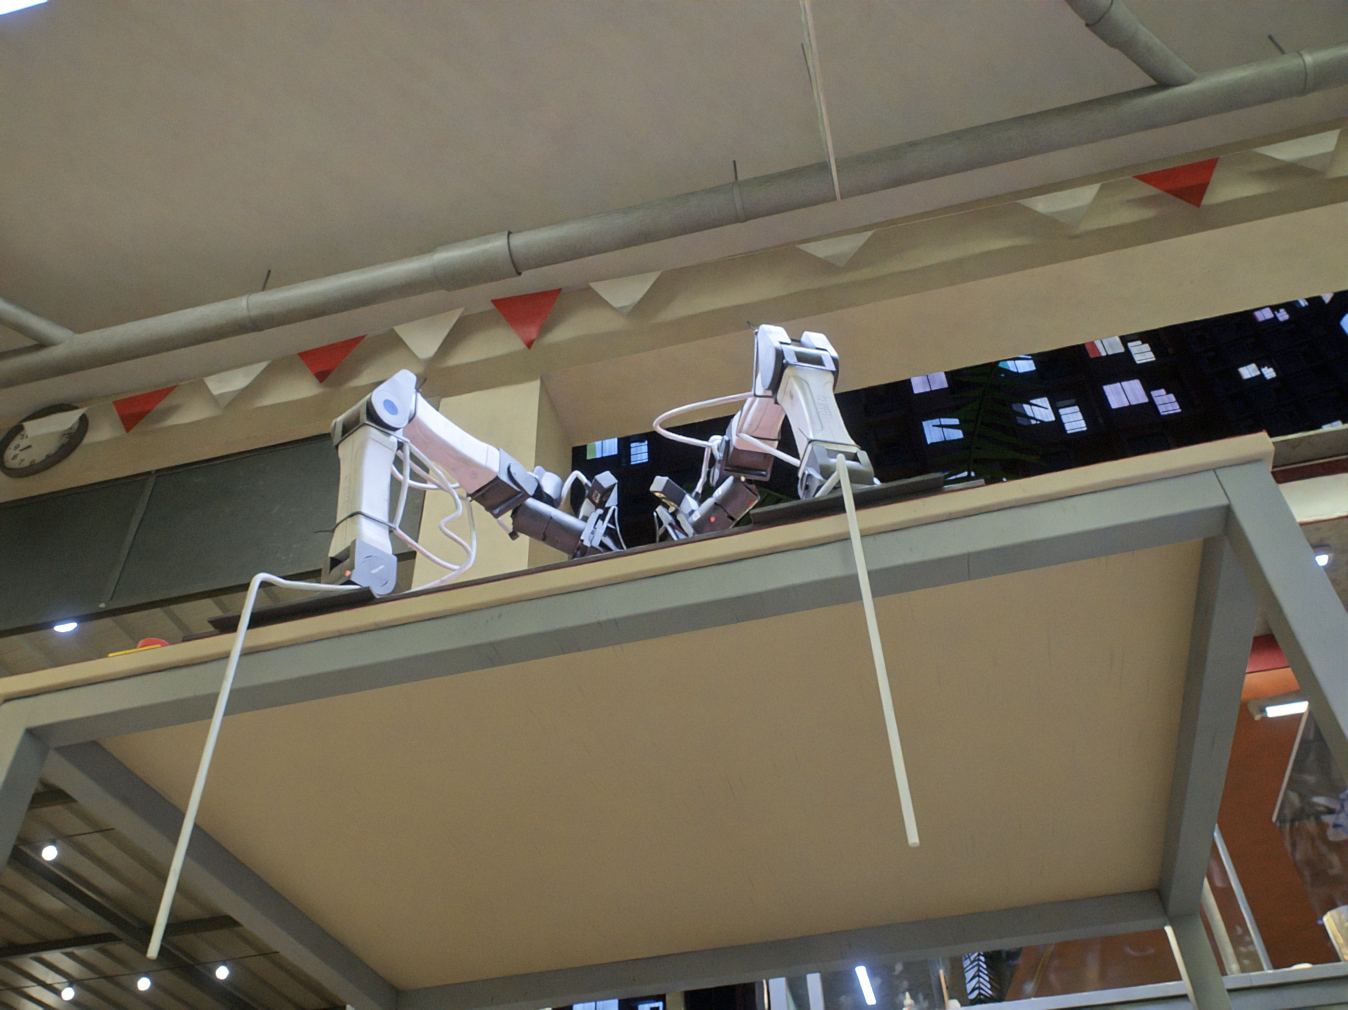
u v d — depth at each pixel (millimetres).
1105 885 1750
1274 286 3112
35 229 3264
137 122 3037
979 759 1459
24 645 4237
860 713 1370
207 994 6455
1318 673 919
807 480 1297
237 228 3284
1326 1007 1969
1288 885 5068
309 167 3151
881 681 934
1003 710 1376
